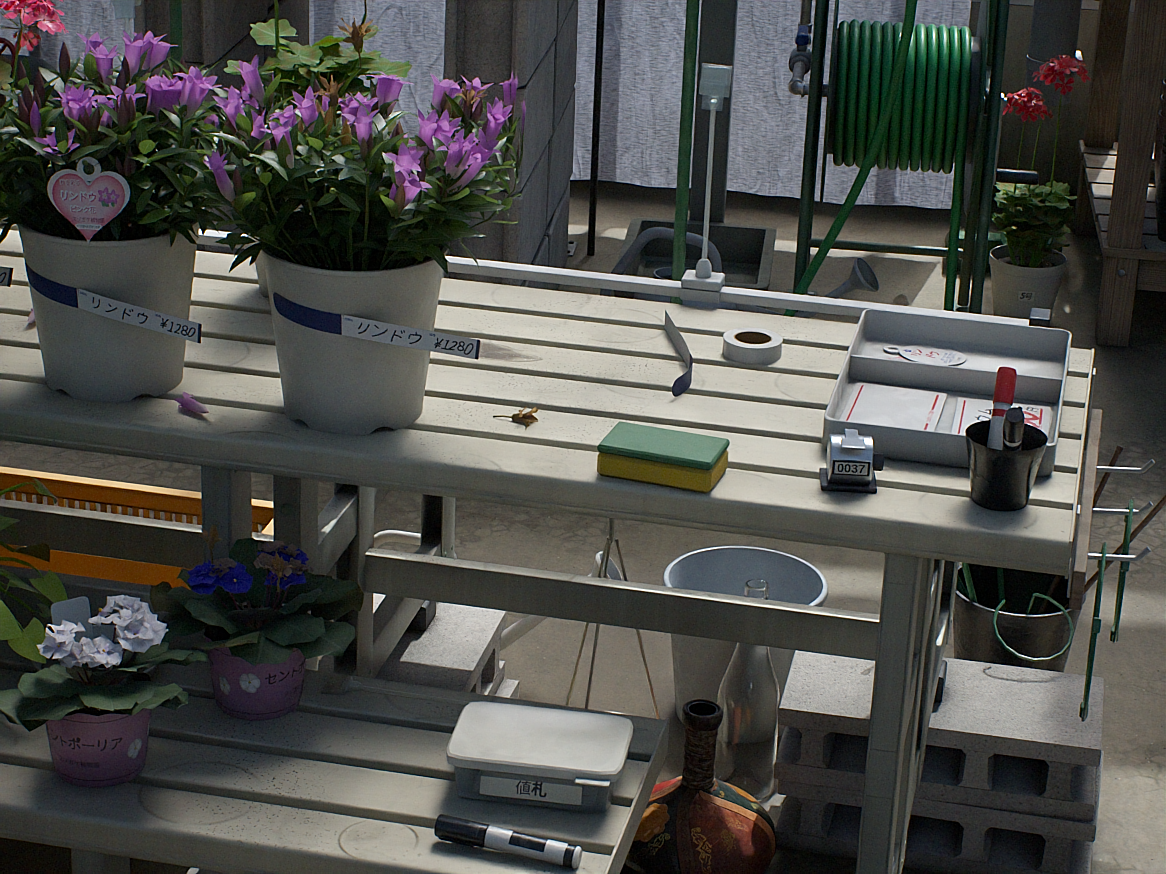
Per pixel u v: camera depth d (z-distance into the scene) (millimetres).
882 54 4602
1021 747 3103
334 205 2418
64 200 2410
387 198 2290
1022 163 5783
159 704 2199
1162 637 3816
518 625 3580
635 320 2781
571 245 5397
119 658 2216
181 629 2359
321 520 2858
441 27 5400
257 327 2714
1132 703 3621
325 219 2387
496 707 2331
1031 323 2760
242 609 2433
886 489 2384
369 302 2388
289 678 2381
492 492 2399
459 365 2648
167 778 2291
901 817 2689
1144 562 4059
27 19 3321
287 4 4935
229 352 2643
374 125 2400
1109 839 3278
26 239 2458
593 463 2413
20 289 2794
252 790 2277
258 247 2382
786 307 2821
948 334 2732
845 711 3146
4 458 4258
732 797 3134
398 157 2327
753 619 2904
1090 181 5297
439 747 2360
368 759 2336
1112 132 5521
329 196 2356
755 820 3131
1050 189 4984
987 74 4833
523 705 2440
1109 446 4498
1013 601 3511
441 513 3384
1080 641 3793
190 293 2528
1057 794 3118
